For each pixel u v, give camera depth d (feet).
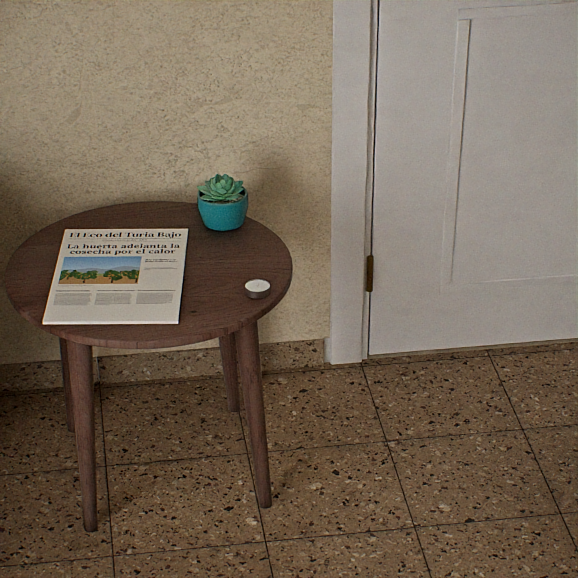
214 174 8.937
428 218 9.370
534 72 8.804
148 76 8.464
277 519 8.702
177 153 8.810
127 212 8.632
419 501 8.828
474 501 8.827
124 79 8.455
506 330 10.044
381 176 9.122
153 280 7.992
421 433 9.362
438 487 8.933
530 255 9.667
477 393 9.705
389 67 8.651
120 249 8.257
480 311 9.908
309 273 9.502
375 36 8.501
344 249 9.377
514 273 9.743
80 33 8.240
